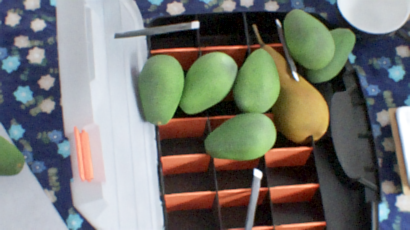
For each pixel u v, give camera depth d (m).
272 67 1.170
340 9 1.266
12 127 1.235
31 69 1.273
